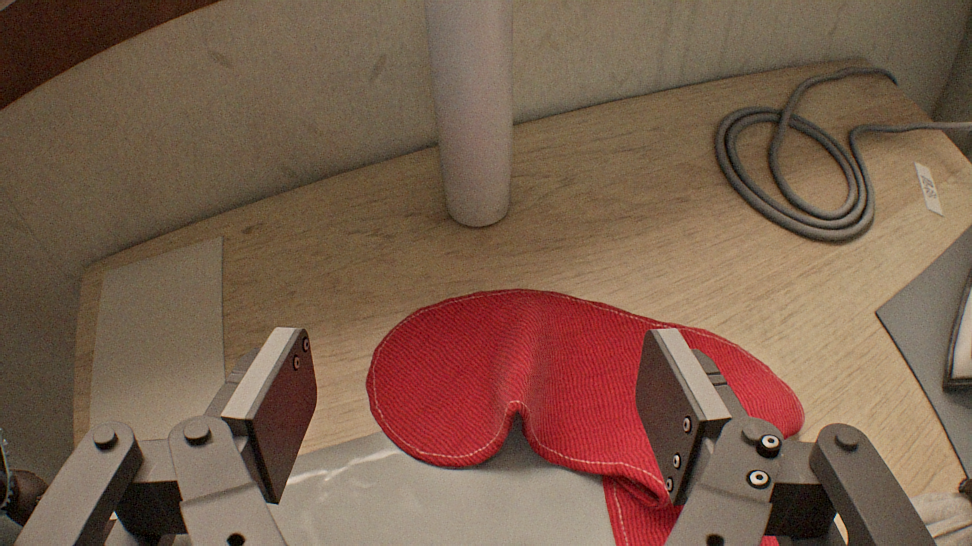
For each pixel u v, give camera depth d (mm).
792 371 249
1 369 348
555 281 294
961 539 113
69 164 266
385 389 253
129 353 267
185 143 300
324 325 281
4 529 590
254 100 301
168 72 261
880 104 411
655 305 281
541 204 330
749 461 72
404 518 215
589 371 255
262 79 293
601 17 348
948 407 212
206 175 324
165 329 278
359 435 241
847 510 59
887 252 294
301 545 205
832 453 70
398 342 269
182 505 57
